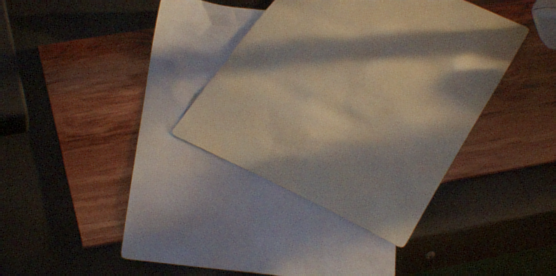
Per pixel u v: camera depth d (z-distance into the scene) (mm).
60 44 1298
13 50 1262
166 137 1236
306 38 1319
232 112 1258
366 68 1300
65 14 1329
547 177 1243
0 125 1218
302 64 1297
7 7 1330
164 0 1320
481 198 1223
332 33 1326
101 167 1211
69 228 1174
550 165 1252
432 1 1366
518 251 1250
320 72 1292
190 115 1253
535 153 1254
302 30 1325
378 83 1290
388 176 1223
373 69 1300
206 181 1207
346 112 1267
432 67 1310
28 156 1219
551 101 1295
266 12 1339
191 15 1326
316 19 1338
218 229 1178
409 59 1314
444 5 1363
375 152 1239
